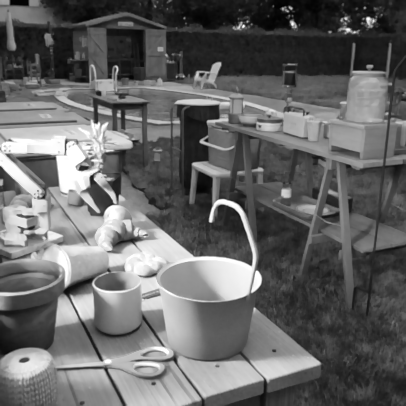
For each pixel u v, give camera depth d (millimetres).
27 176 1135
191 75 24032
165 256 1173
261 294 2771
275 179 5176
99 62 18913
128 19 19091
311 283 2902
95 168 1180
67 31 21190
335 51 27204
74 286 1019
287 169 5751
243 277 859
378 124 2460
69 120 2484
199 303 738
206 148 4543
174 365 770
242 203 4411
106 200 1420
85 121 2531
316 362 783
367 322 2524
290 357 795
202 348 769
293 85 3461
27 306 737
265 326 883
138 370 756
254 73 25501
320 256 3282
